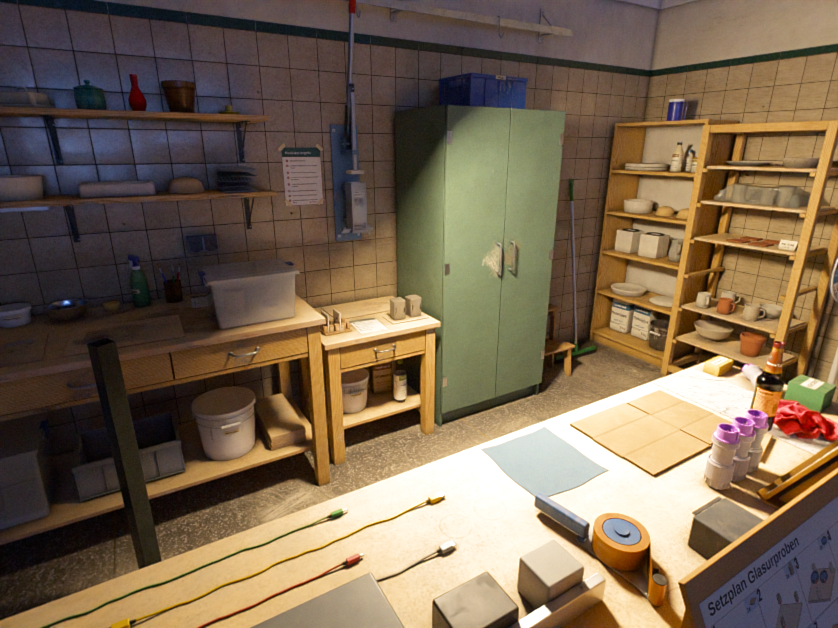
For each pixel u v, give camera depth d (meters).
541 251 2.937
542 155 2.738
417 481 1.229
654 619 0.870
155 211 2.340
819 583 0.701
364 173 2.828
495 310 2.876
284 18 2.398
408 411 3.109
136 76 2.049
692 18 3.473
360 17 2.580
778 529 0.685
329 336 2.442
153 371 1.877
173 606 0.889
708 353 3.760
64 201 1.935
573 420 1.506
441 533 1.063
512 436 1.421
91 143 2.146
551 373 3.638
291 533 1.062
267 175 2.557
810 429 1.451
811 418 1.446
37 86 2.003
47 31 1.973
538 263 2.952
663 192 3.840
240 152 2.457
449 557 1.001
